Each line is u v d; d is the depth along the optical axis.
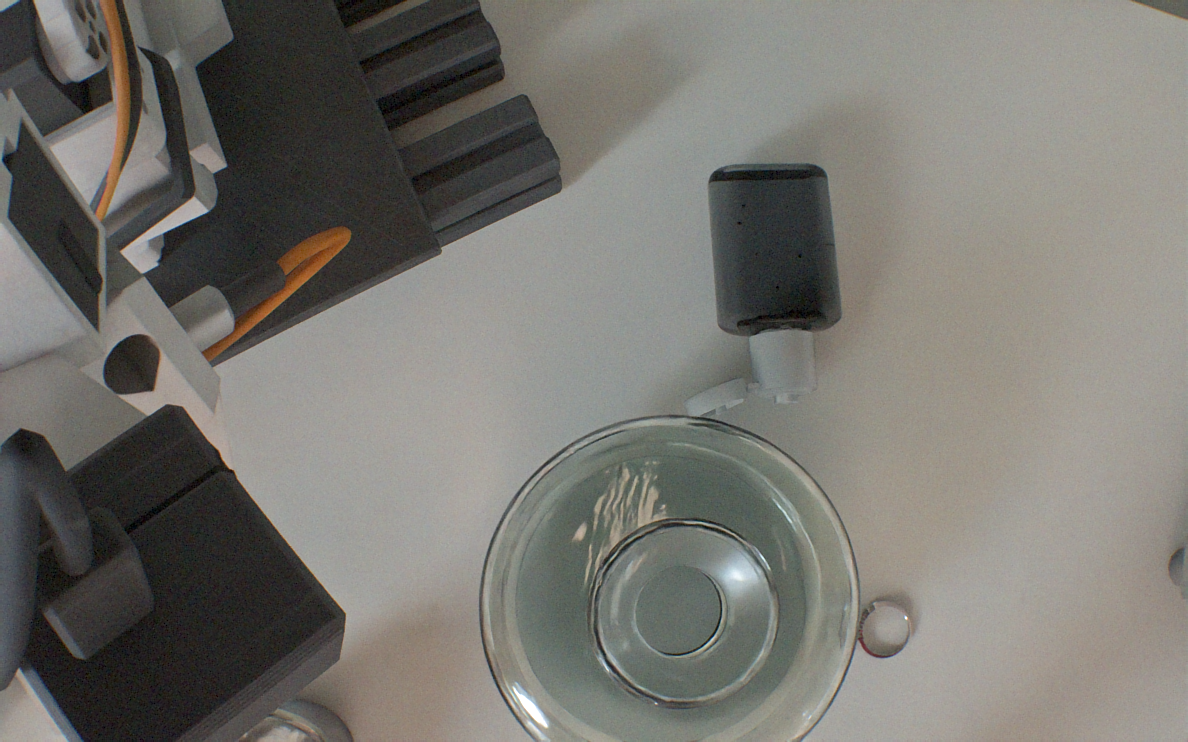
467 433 0.355
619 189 0.372
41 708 0.191
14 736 0.329
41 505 0.070
